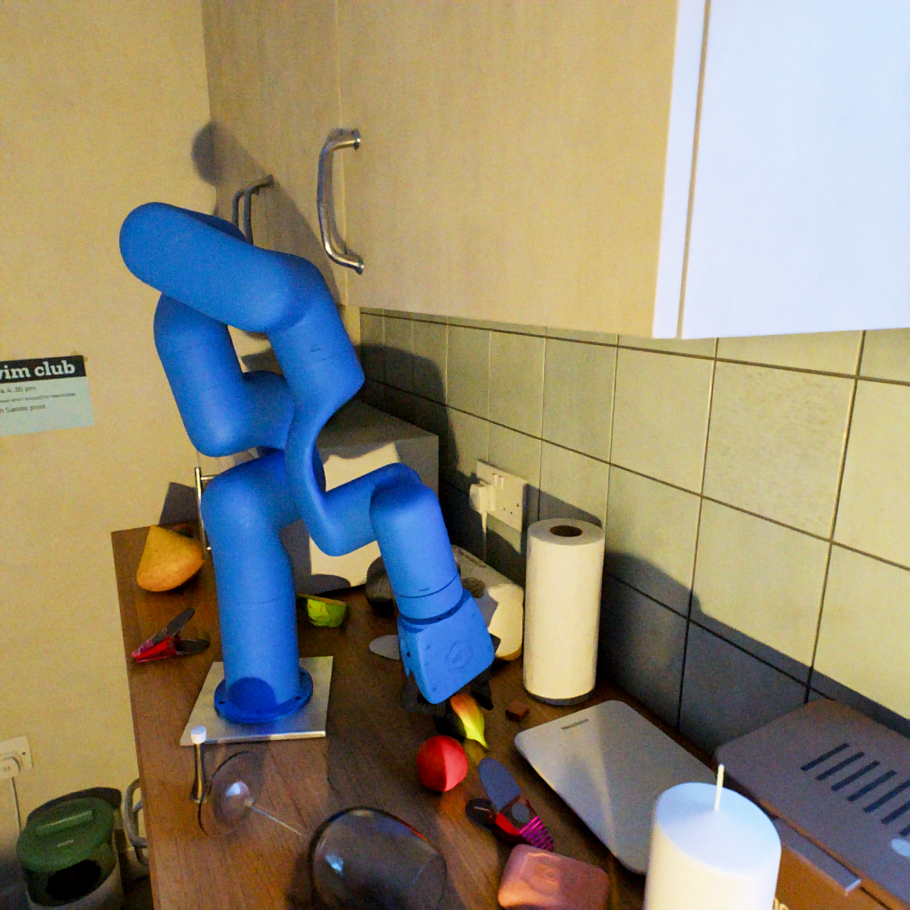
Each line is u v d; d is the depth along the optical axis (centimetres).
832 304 43.3
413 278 63.0
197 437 78.3
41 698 149.7
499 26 46.5
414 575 70.5
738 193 37.4
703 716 79.1
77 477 143.2
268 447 89.0
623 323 39.0
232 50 115.7
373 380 160.8
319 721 83.9
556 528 89.5
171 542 118.8
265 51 97.9
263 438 83.5
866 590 60.0
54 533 143.5
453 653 75.8
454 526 131.2
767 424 67.0
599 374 88.5
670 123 34.5
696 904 42.5
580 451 93.9
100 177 133.1
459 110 52.4
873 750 54.1
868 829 46.3
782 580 67.6
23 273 130.8
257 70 103.3
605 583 92.3
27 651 146.2
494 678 94.5
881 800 48.8
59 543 144.4
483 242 51.5
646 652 86.5
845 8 38.0
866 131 41.1
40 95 125.9
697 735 80.2
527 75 44.3
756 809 46.0
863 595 60.3
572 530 89.4
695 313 37.9
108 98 130.9
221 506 77.2
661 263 36.2
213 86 133.4
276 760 78.4
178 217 67.4
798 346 63.2
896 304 46.4
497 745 81.0
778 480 66.6
